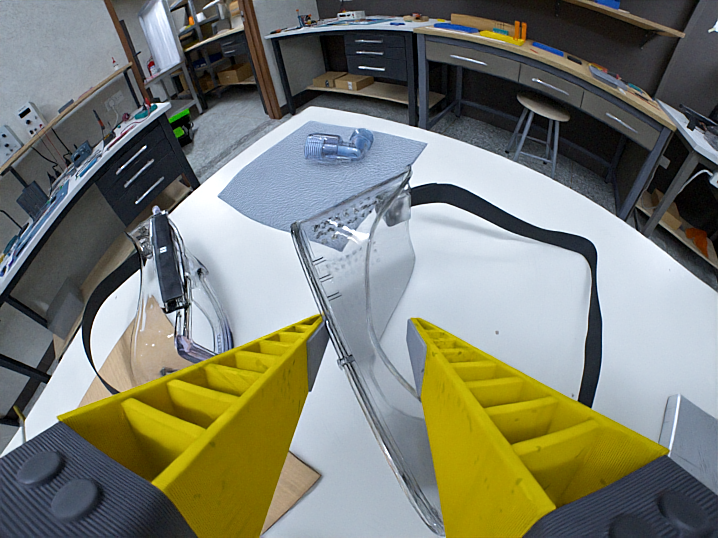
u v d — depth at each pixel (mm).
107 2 514
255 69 1739
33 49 375
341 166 284
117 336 192
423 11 1312
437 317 182
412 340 96
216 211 270
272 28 1500
